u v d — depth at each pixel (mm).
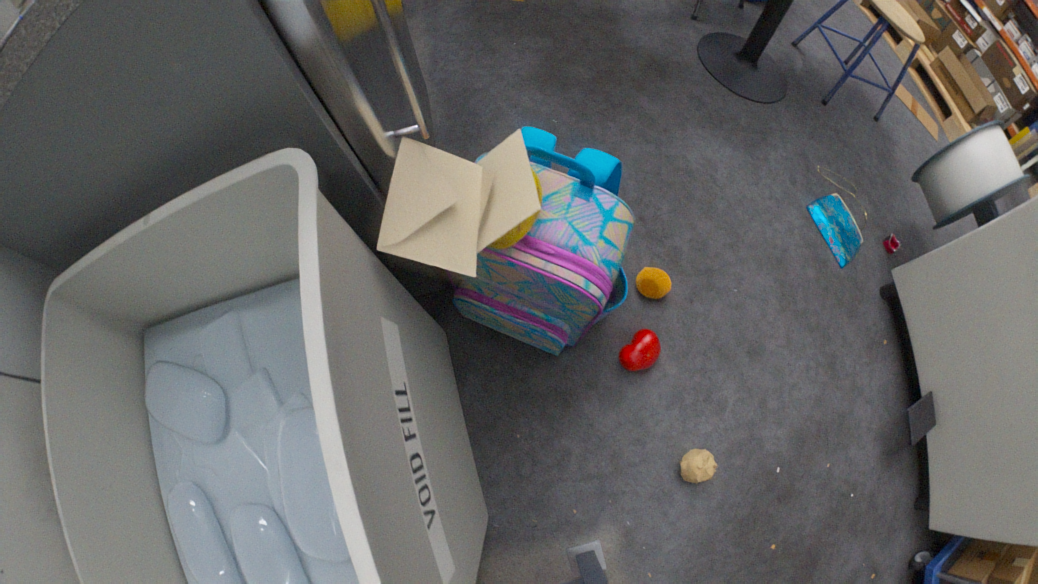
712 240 962
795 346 893
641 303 920
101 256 252
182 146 260
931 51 1167
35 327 233
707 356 889
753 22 1217
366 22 370
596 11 1183
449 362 842
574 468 827
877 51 1266
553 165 1009
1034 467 284
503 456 833
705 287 930
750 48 1027
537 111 1054
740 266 945
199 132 257
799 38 1139
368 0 387
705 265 945
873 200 1015
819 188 1015
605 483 818
